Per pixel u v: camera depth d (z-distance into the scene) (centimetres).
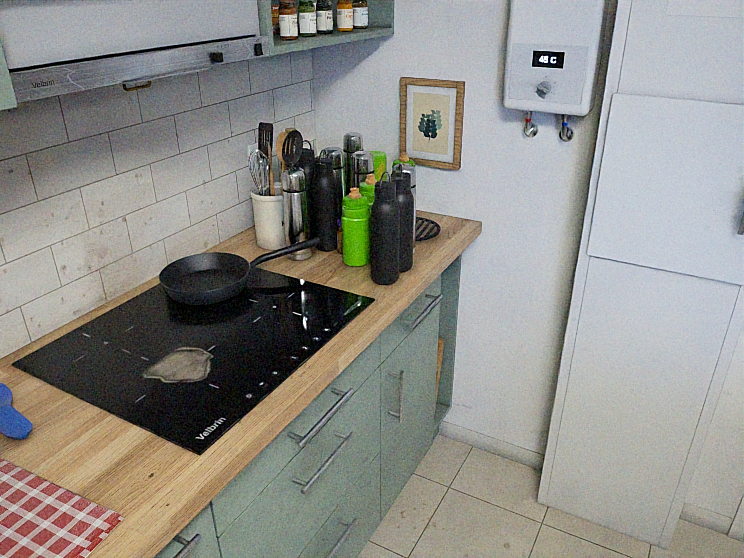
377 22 174.5
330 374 119.3
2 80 78.5
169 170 150.5
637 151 140.0
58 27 88.6
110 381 113.4
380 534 190.7
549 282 184.0
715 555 181.2
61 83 88.8
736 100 127.0
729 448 176.7
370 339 132.4
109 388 111.5
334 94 194.3
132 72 99.4
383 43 178.7
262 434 102.1
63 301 131.6
